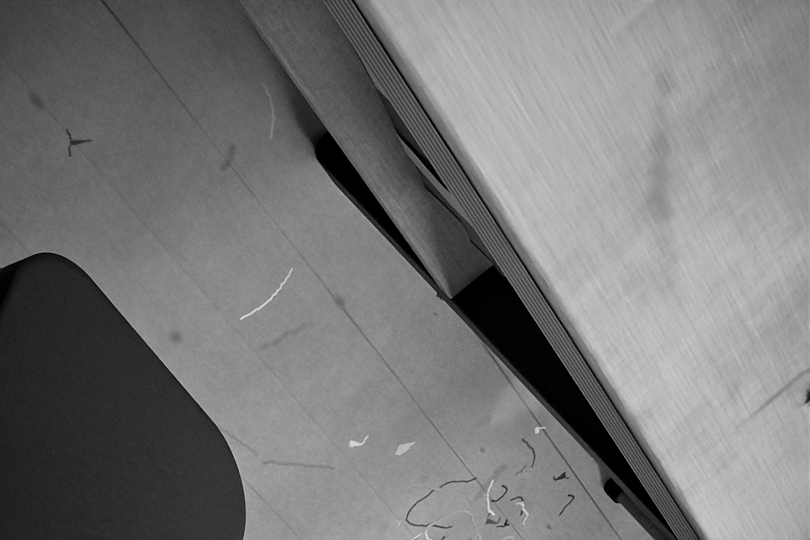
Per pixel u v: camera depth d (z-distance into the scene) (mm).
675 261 414
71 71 1359
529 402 1799
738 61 390
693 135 395
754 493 477
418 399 1721
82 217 1432
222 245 1514
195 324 1544
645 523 1877
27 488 90
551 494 1890
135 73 1387
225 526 105
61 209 1419
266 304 1571
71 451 95
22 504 90
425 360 1699
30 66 1340
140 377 103
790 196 421
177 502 102
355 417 1693
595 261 401
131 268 1481
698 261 417
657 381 433
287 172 1507
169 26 1380
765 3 385
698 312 427
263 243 1534
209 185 1476
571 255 396
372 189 1243
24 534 89
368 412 1698
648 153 391
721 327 434
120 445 99
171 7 1372
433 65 351
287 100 1469
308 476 1704
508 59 359
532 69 363
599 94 376
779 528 491
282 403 1640
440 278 1314
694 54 383
